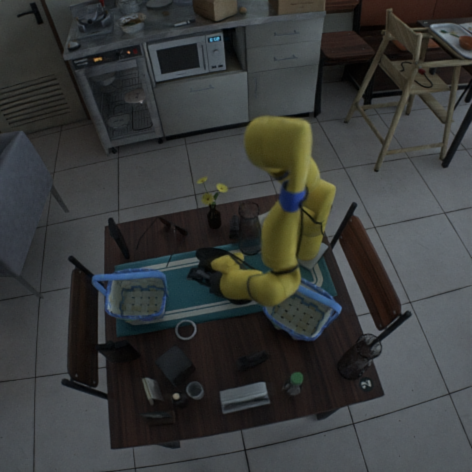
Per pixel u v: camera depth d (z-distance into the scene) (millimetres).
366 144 2605
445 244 2088
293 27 2104
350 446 1541
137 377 1068
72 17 2285
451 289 1923
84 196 2518
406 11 2571
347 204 2308
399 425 1567
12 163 1770
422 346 1766
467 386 1625
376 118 2767
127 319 1082
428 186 2347
